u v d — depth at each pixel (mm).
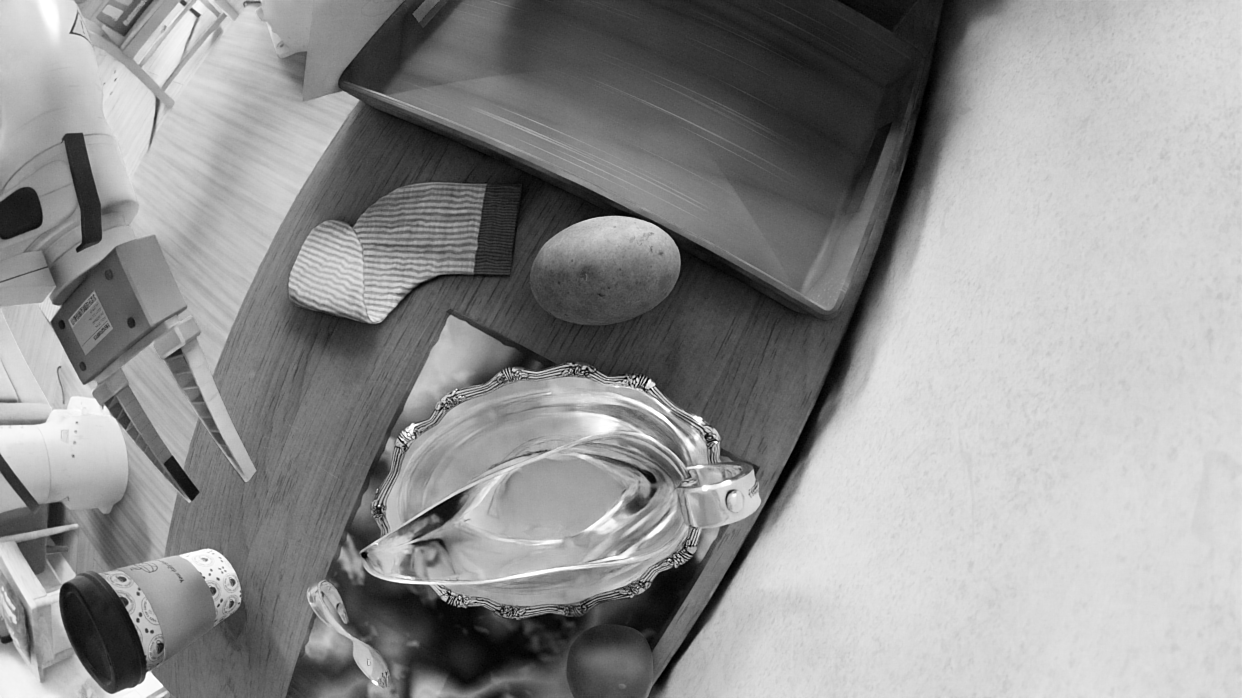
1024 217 180
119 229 168
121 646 155
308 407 314
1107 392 102
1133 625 59
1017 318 165
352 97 505
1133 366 94
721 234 320
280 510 307
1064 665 73
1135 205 105
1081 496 98
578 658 256
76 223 138
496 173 330
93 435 413
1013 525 122
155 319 175
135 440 206
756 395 317
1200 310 70
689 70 332
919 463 195
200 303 482
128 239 176
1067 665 72
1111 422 97
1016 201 190
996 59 245
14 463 263
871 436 251
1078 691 64
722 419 316
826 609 202
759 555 309
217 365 316
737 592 307
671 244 269
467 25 336
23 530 801
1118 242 112
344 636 298
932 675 118
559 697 297
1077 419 112
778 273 318
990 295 191
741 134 327
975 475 154
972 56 289
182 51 1273
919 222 305
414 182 329
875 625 163
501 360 317
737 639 266
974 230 226
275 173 496
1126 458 86
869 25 300
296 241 325
